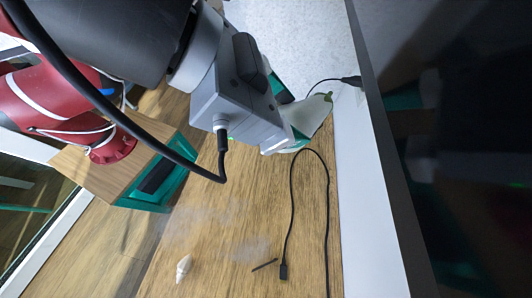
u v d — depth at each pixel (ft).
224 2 2.604
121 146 2.180
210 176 0.226
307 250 1.058
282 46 1.277
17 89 1.141
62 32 0.207
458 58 0.186
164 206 2.896
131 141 2.264
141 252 2.768
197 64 0.311
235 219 1.172
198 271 1.018
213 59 0.320
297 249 1.063
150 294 0.967
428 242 0.185
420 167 0.210
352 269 0.907
